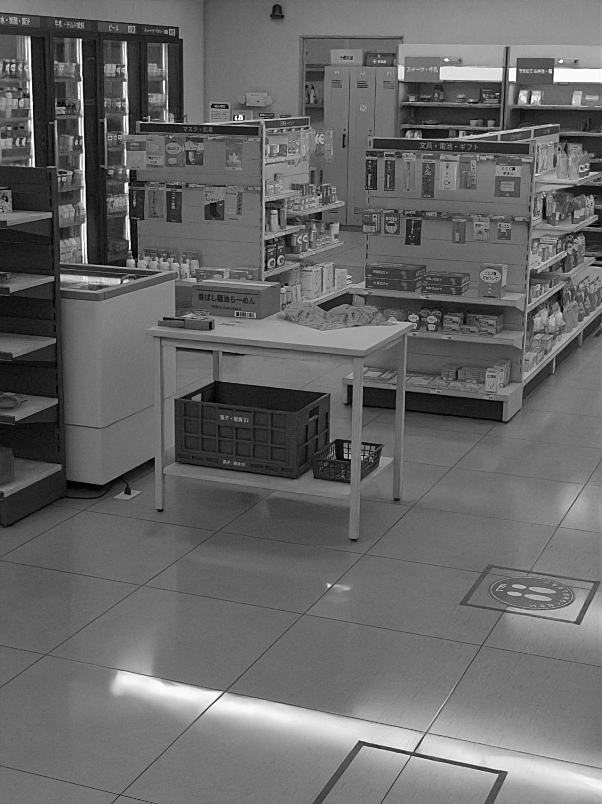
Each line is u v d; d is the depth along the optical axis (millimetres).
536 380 7379
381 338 4929
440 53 10419
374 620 4223
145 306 5535
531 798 3197
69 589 4434
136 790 3204
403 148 6824
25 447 5378
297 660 3927
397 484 5388
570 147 10307
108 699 3664
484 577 4598
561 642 4082
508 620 4240
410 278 6735
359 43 14594
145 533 4982
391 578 4577
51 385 5261
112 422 5378
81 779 3249
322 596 4410
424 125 10679
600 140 10579
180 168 8331
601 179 10284
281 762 3345
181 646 4009
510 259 6746
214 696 3692
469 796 3201
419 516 5225
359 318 5207
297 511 5260
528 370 7115
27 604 4304
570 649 4033
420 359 7055
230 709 3618
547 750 3426
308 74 14898
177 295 8545
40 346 5093
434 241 6877
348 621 4212
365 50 14320
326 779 3268
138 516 5171
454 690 3751
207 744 3428
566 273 8504
